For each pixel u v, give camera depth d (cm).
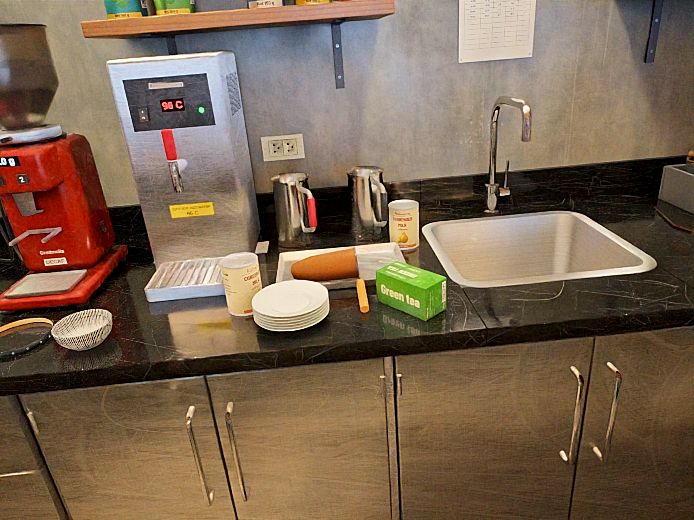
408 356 95.2
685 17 139.7
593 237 132.6
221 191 117.7
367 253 127.5
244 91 139.4
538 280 107.0
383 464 105.6
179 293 110.8
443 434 103.5
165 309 107.8
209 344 93.6
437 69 140.6
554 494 112.7
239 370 91.4
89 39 131.7
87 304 112.5
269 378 95.0
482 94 144.2
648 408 104.5
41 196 111.7
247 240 123.4
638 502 115.6
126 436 98.0
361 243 134.4
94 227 121.1
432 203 153.9
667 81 146.4
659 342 98.0
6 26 97.4
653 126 151.4
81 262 118.7
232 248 123.5
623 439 107.5
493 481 109.8
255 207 141.1
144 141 112.0
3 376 88.9
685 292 98.2
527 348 96.4
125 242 148.9
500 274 150.3
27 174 103.8
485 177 151.8
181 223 120.1
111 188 147.5
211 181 116.6
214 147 113.6
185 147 113.1
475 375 98.1
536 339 93.3
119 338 98.0
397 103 143.5
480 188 153.0
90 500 103.9
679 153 155.3
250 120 142.6
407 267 101.7
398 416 100.8
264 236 144.9
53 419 95.3
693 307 93.1
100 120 139.8
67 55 132.8
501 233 145.0
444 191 152.6
